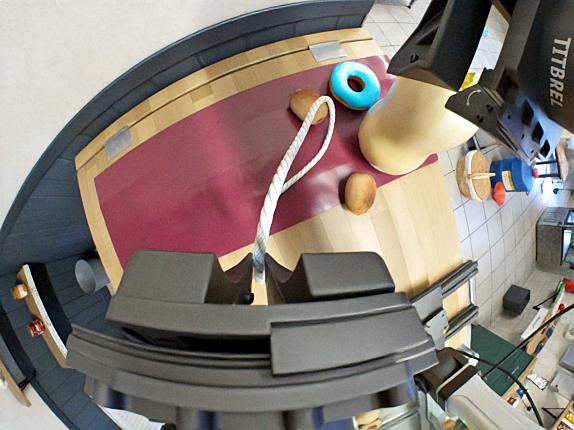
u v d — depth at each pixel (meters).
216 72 0.307
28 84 0.075
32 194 0.243
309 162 0.325
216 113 0.312
